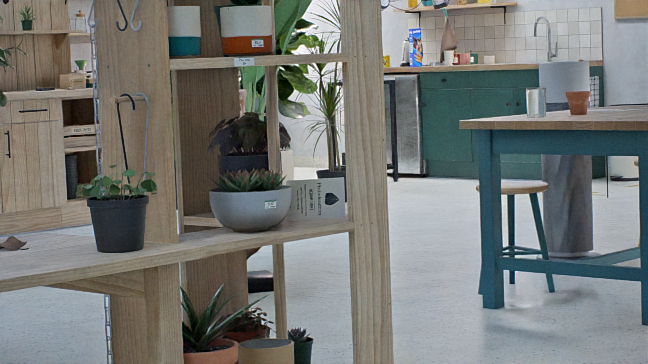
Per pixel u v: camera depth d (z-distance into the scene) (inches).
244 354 118.78
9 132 362.28
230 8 115.08
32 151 367.34
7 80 386.80
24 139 365.52
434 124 479.58
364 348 122.51
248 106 390.87
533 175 458.16
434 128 479.73
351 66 120.36
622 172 445.90
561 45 469.85
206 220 128.66
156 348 96.25
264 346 122.29
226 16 115.42
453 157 475.50
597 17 459.99
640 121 214.14
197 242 111.59
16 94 361.54
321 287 266.70
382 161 123.45
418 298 250.82
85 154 398.39
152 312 96.20
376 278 123.34
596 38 460.89
